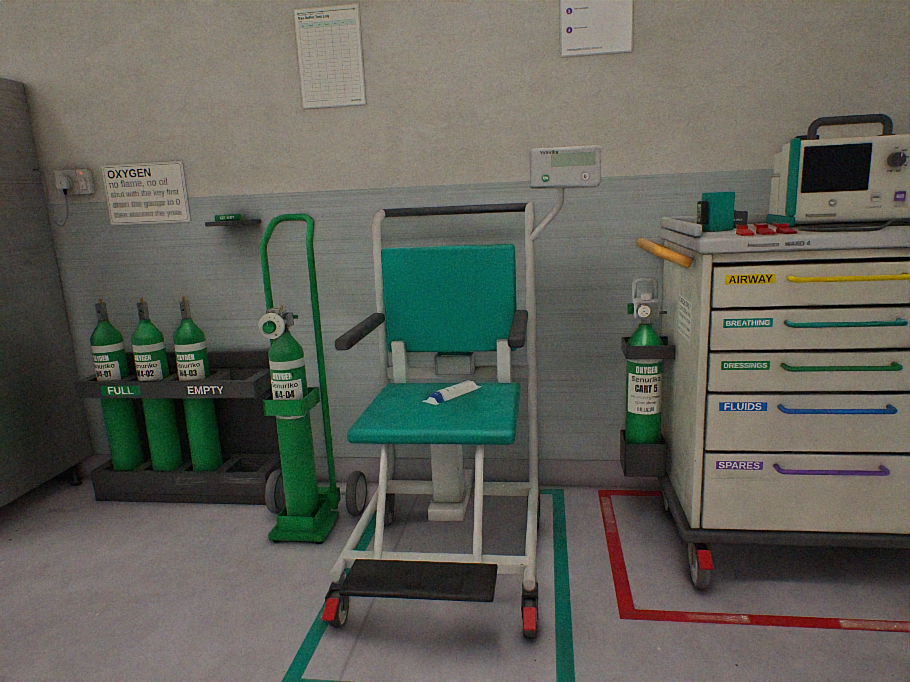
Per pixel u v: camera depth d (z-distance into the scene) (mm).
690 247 1541
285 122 2131
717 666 1402
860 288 1430
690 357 1611
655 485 2250
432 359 2256
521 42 1975
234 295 2300
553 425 2253
